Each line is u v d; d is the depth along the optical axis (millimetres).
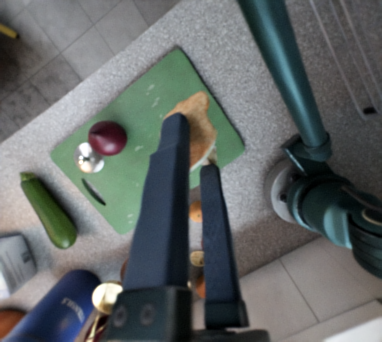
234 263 105
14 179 419
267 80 363
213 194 134
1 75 1225
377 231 192
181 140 95
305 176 319
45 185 421
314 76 360
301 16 339
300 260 413
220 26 344
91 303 431
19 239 440
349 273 340
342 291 324
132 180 403
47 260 464
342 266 356
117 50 1176
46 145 400
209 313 94
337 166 399
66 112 384
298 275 387
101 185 407
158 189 73
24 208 434
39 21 1152
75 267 468
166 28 347
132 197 412
